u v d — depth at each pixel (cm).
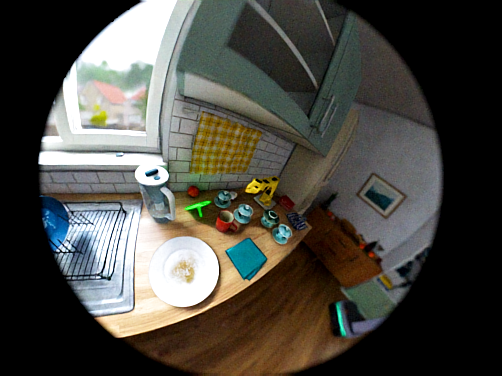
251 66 13.3
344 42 12.9
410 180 44.6
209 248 36.3
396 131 54.4
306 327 43.3
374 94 57.0
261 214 68.7
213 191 72.4
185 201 55.0
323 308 60.0
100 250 15.5
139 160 37.5
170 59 25.1
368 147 90.9
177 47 23.5
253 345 31.1
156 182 27.4
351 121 48.6
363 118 89.8
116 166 28.9
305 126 31.2
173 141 41.4
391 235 57.3
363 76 49.2
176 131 39.6
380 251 64.2
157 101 33.8
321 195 157.2
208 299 21.2
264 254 43.1
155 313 11.8
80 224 15.3
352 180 113.9
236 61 11.8
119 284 12.6
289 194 98.3
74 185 18.5
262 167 86.5
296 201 91.5
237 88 15.2
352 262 75.8
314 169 77.3
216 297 22.5
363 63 36.9
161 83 29.9
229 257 37.2
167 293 17.5
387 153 69.1
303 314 56.6
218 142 46.7
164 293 17.0
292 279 96.7
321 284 90.6
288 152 93.9
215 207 60.2
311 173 79.7
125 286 13.1
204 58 9.7
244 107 28.8
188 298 18.7
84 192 23.2
